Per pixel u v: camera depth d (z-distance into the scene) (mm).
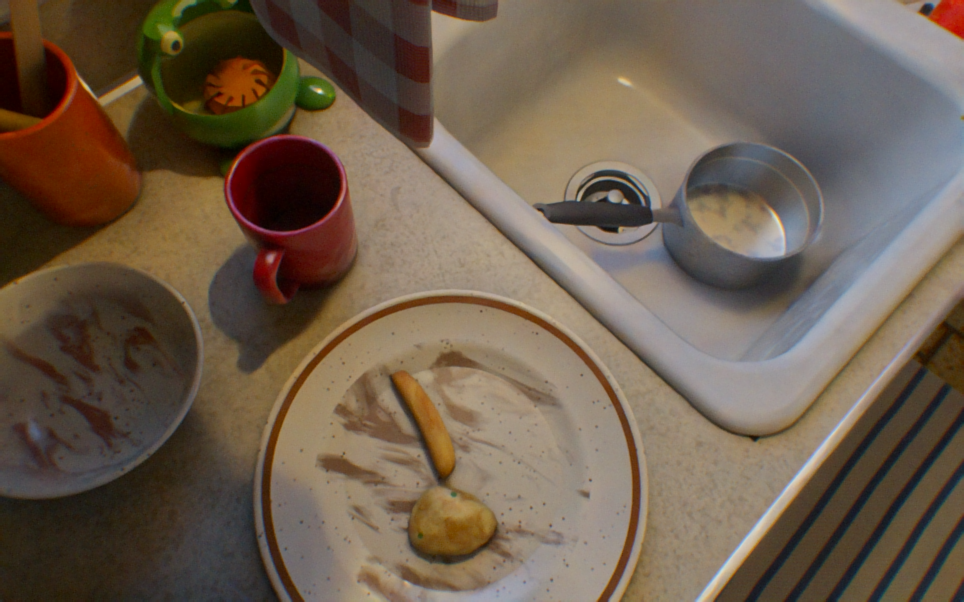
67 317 501
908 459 1458
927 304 572
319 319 538
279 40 303
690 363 528
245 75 578
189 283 544
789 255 709
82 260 547
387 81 263
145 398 498
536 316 523
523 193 816
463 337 519
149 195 572
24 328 487
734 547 489
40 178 491
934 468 1454
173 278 545
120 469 429
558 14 755
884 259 576
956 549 1395
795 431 524
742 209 819
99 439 485
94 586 459
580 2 774
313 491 469
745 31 753
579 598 450
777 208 811
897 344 557
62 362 504
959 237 590
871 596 1351
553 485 490
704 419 524
